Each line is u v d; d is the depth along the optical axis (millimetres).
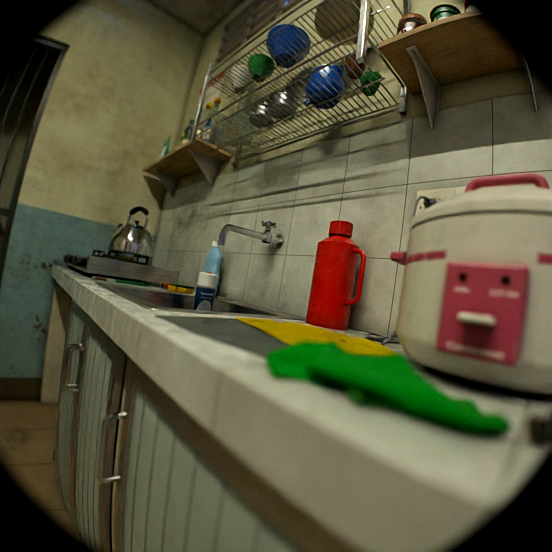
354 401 205
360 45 611
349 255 715
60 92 1469
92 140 1623
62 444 832
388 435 159
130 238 1206
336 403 202
